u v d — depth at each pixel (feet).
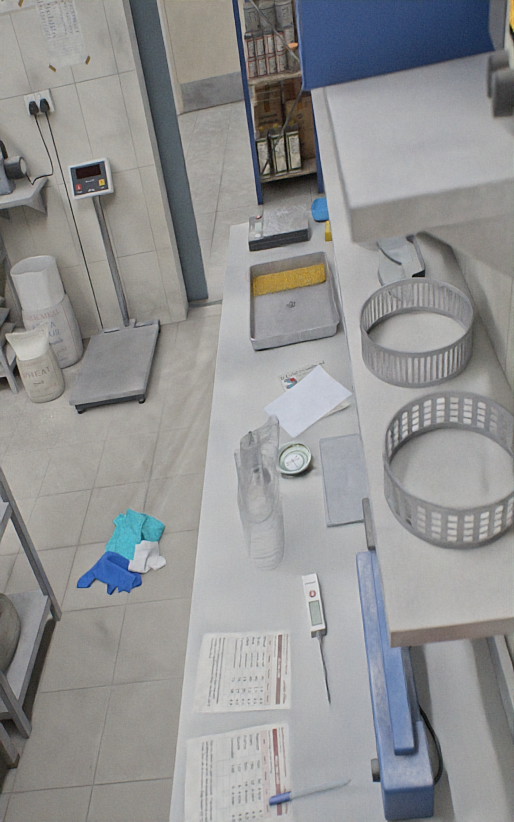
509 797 3.192
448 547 2.498
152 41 10.935
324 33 2.122
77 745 7.094
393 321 3.633
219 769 3.541
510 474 2.702
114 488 9.904
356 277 4.039
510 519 2.542
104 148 11.300
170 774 6.689
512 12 1.525
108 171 11.234
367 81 2.167
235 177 17.892
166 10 21.400
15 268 11.968
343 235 4.462
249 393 5.848
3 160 10.884
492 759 3.327
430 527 2.490
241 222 15.767
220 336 6.595
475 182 1.492
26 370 11.489
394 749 3.109
